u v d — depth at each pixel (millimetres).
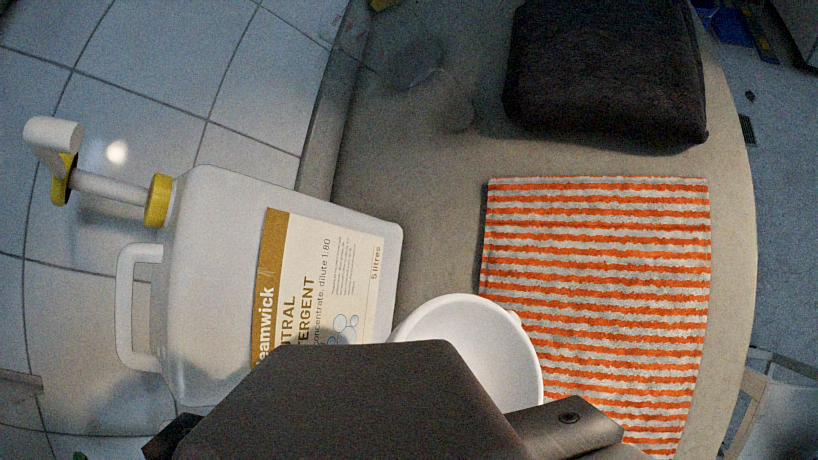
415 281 357
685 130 188
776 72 498
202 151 308
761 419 134
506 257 299
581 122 257
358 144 455
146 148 245
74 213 175
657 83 206
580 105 250
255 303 206
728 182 179
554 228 277
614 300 232
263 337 210
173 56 251
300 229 241
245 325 202
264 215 218
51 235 149
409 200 382
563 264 266
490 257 308
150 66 228
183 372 157
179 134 279
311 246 251
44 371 117
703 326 175
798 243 460
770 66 518
